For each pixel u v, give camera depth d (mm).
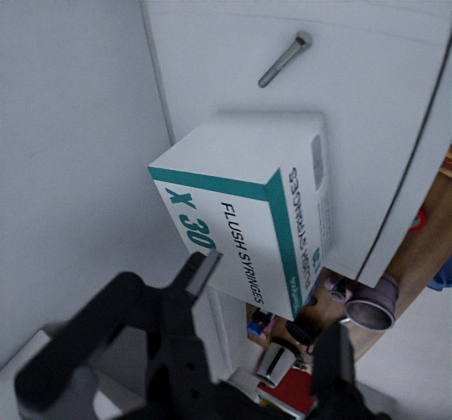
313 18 232
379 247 359
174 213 333
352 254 394
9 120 297
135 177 507
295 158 253
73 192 410
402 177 311
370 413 110
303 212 291
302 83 281
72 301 480
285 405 2239
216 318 1077
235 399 90
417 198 284
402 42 203
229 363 1490
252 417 87
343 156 308
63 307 466
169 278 729
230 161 260
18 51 275
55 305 449
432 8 173
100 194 455
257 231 261
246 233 274
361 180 313
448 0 161
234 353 1435
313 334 1099
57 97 337
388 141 265
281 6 241
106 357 619
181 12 303
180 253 730
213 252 147
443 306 1810
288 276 293
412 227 586
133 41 395
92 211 453
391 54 214
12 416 328
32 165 342
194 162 278
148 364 108
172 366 86
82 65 347
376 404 3137
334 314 1024
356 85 250
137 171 506
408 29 193
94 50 352
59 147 366
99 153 425
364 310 785
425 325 2039
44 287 420
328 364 130
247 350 1961
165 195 318
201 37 311
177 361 87
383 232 340
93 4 321
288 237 273
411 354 2380
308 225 309
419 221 566
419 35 191
